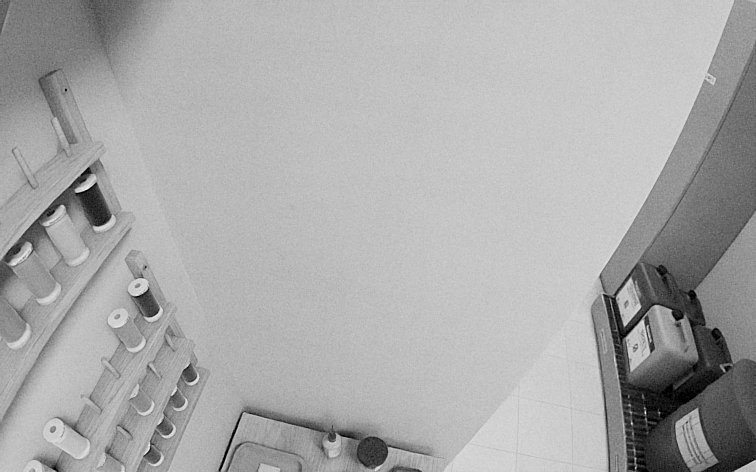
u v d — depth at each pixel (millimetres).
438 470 852
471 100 267
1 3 128
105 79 304
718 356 1246
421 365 627
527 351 518
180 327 573
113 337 449
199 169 408
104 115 325
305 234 459
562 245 356
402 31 233
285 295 571
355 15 230
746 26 510
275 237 476
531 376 1808
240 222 468
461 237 395
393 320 552
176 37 271
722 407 931
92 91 296
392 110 298
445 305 494
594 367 1811
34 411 340
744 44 563
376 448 813
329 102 306
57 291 298
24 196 248
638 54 171
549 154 281
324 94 301
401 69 262
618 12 151
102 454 412
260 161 382
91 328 406
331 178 380
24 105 231
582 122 243
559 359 1850
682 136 1167
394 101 290
